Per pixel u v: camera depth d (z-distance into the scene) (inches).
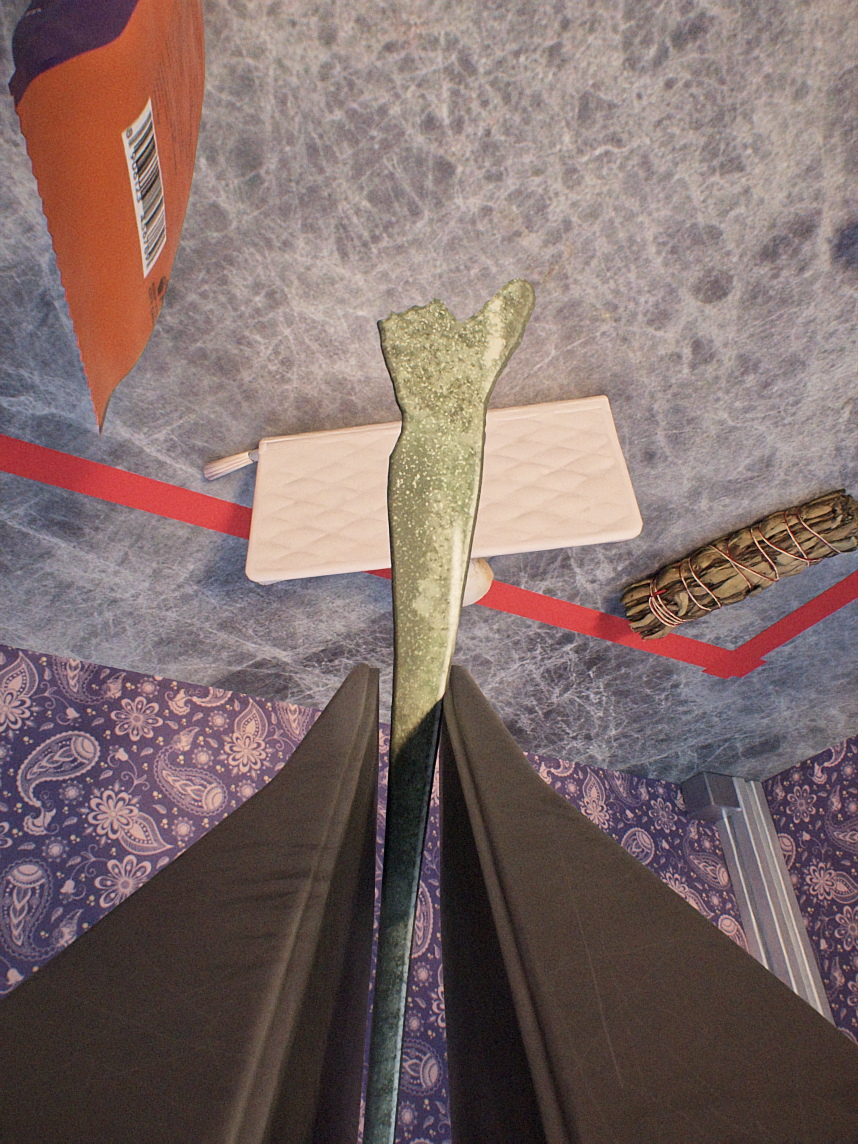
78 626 23.88
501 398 18.09
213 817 24.68
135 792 23.96
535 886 2.22
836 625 26.10
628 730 31.07
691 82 13.23
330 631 24.80
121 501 19.94
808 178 14.59
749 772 34.73
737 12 12.50
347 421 18.36
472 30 12.48
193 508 20.27
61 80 6.08
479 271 15.63
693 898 32.26
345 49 12.58
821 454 20.03
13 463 18.79
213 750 25.81
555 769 32.33
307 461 17.30
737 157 14.22
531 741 31.35
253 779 25.95
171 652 25.21
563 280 15.88
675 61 12.98
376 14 12.25
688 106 13.52
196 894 2.17
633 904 2.15
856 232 15.46
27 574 21.91
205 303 15.85
